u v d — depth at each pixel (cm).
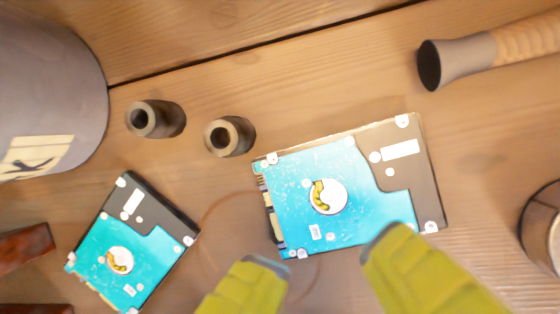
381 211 14.3
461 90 13.4
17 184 19.8
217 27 15.4
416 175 13.7
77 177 18.7
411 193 13.9
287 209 15.3
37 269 20.5
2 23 12.2
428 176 13.6
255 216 16.5
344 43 14.2
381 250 8.2
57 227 19.6
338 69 14.4
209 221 17.2
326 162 14.5
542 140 13.1
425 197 13.8
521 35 10.8
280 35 14.9
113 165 18.0
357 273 15.7
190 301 18.3
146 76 17.2
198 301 18.1
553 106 12.8
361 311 16.0
